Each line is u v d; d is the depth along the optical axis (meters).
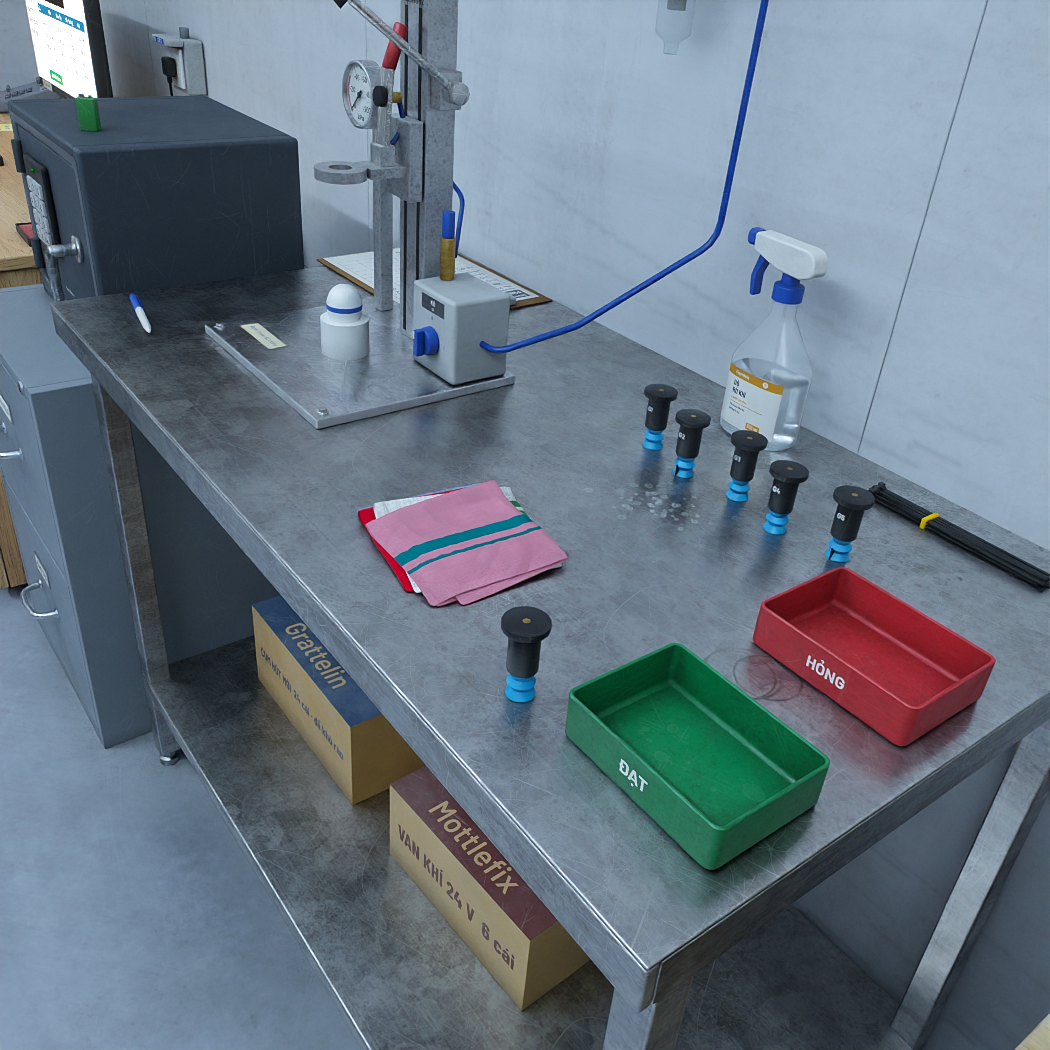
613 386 1.248
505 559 0.875
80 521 1.576
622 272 1.374
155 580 1.709
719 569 0.910
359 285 1.491
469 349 1.168
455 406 1.163
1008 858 1.048
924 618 0.803
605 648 0.799
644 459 1.085
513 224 1.544
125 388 1.147
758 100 1.120
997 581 0.929
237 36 2.150
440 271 1.190
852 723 0.745
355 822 1.461
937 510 1.037
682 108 1.211
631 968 0.572
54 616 1.821
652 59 1.229
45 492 1.567
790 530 0.979
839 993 1.286
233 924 1.529
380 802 1.497
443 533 0.895
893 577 0.921
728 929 0.606
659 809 0.638
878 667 0.800
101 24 2.303
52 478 1.516
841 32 1.017
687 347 1.312
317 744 1.543
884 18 0.977
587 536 0.941
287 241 1.614
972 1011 1.229
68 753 1.798
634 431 1.142
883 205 1.031
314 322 1.322
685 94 1.201
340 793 1.506
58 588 1.737
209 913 1.542
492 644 0.792
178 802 1.721
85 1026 1.379
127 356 1.212
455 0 1.089
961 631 0.856
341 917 1.324
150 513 1.644
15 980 1.429
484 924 1.241
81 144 1.398
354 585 0.846
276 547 0.886
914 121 0.980
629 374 1.284
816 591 0.848
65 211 1.516
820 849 0.642
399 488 0.991
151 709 1.722
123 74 2.802
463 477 1.020
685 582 0.888
